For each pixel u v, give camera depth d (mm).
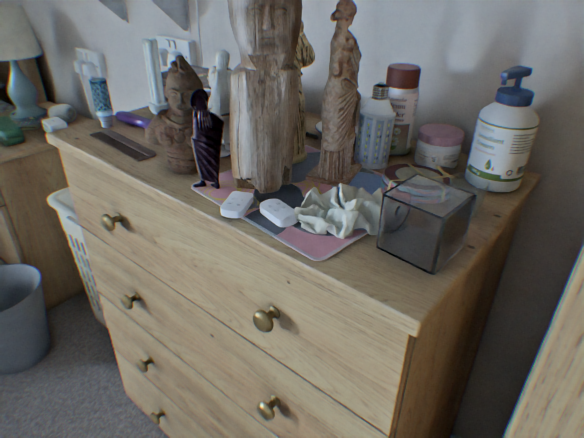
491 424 1049
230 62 1136
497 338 946
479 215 624
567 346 226
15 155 1385
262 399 748
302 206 616
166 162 762
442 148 726
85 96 1711
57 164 1508
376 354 519
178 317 837
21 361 1400
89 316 1641
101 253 966
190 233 686
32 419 1283
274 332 642
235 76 585
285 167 657
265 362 693
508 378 968
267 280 603
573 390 233
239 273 641
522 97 621
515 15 695
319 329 571
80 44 1583
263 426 786
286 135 626
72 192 935
